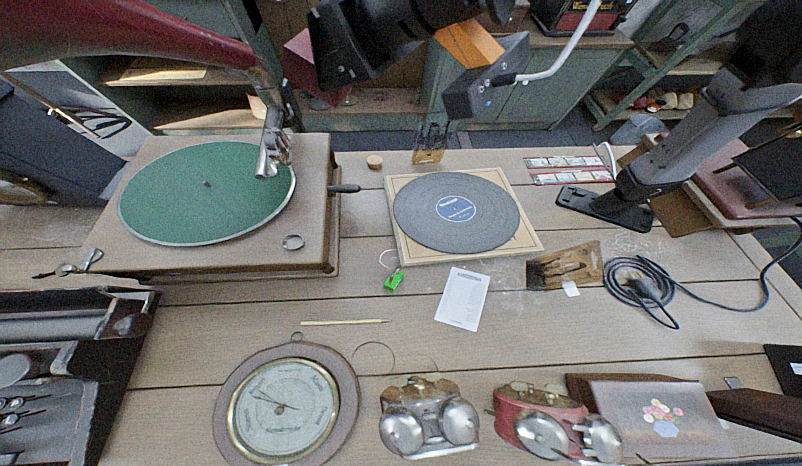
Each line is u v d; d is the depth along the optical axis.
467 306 0.423
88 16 0.142
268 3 1.206
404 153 0.604
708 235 0.503
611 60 1.264
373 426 0.342
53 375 0.289
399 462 0.324
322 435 0.311
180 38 0.202
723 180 0.441
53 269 0.445
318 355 0.368
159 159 0.397
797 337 0.408
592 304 0.430
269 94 0.335
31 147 0.371
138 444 0.328
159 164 0.392
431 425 0.255
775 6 0.205
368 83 1.643
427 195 0.510
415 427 0.240
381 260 0.464
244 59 0.271
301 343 0.378
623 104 1.537
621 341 0.401
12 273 0.440
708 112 0.278
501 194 0.514
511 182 0.564
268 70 0.311
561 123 1.802
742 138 1.753
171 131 1.616
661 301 0.429
